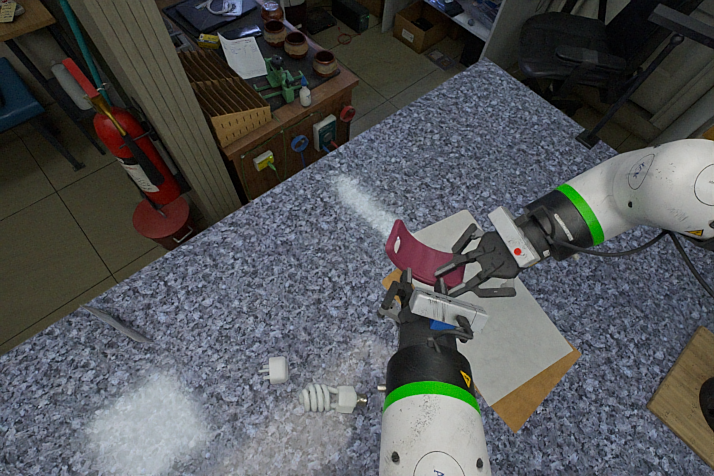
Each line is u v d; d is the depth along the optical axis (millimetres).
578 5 2204
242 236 966
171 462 730
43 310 1624
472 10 2162
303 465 743
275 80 1276
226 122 1114
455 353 415
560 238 528
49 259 1731
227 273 917
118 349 818
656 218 418
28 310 1619
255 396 794
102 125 933
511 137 1197
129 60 786
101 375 791
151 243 1805
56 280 1689
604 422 821
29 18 1434
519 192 1097
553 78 1855
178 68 874
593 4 2196
